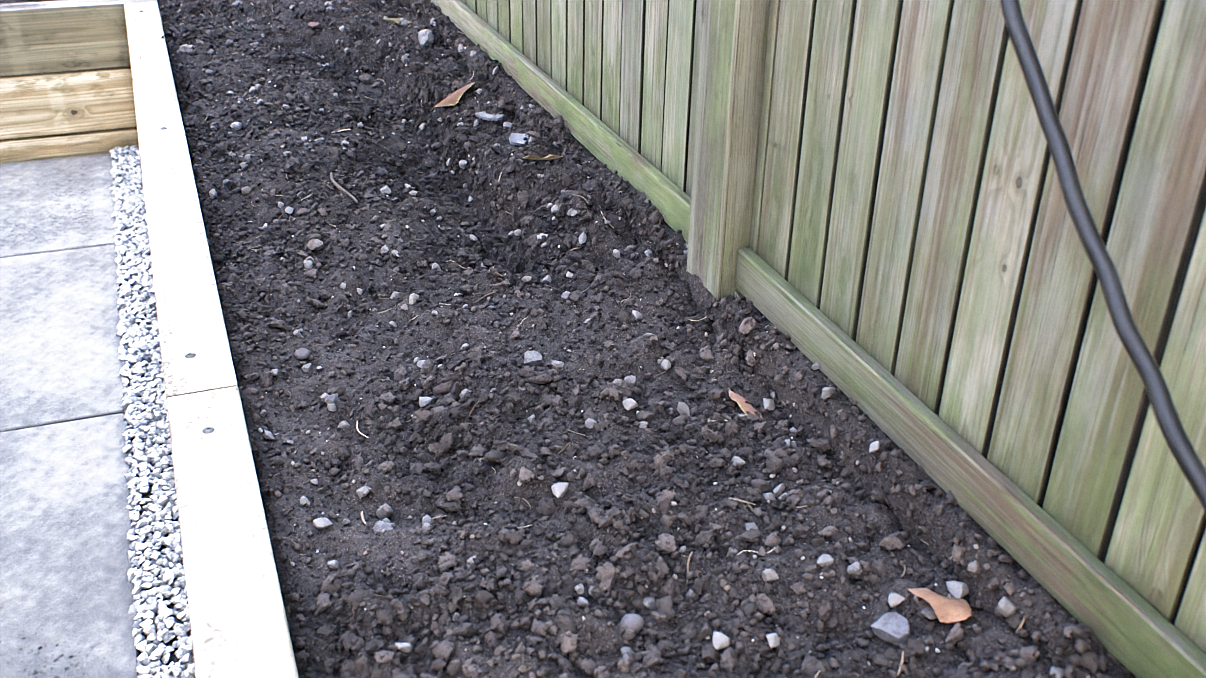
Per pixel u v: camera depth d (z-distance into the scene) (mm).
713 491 1465
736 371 1726
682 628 1306
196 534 1415
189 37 3450
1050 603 1211
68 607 1984
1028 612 1208
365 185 2429
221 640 1260
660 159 2062
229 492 1489
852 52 1439
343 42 3346
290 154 2529
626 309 1862
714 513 1420
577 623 1285
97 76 3761
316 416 1720
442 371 1739
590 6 2269
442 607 1340
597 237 2066
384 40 3268
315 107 2829
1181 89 986
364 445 1653
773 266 1725
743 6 1601
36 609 1979
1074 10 1084
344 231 2225
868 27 1399
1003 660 1182
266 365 1803
